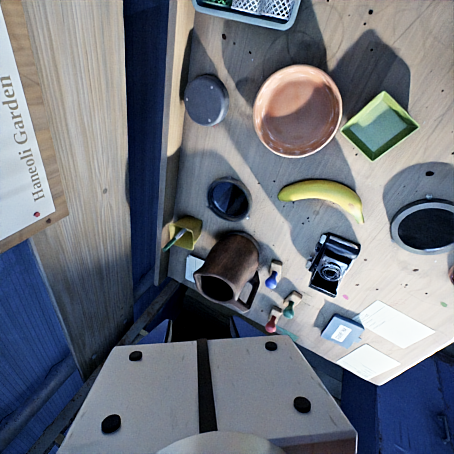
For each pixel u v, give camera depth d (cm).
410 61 39.8
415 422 135.5
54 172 40.3
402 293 61.5
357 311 70.0
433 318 61.7
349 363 82.2
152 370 11.6
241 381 10.9
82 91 39.9
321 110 47.4
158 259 84.6
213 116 53.5
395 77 41.5
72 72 37.2
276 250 70.2
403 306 63.3
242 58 49.0
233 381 10.9
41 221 41.9
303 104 48.0
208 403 9.1
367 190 52.4
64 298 56.9
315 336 82.2
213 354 12.8
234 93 53.0
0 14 26.7
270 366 11.9
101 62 40.7
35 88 32.8
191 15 47.6
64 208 45.1
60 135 39.7
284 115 50.3
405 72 40.7
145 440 8.3
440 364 164.5
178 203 75.8
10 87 30.2
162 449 7.6
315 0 40.6
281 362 12.1
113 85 44.7
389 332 69.2
